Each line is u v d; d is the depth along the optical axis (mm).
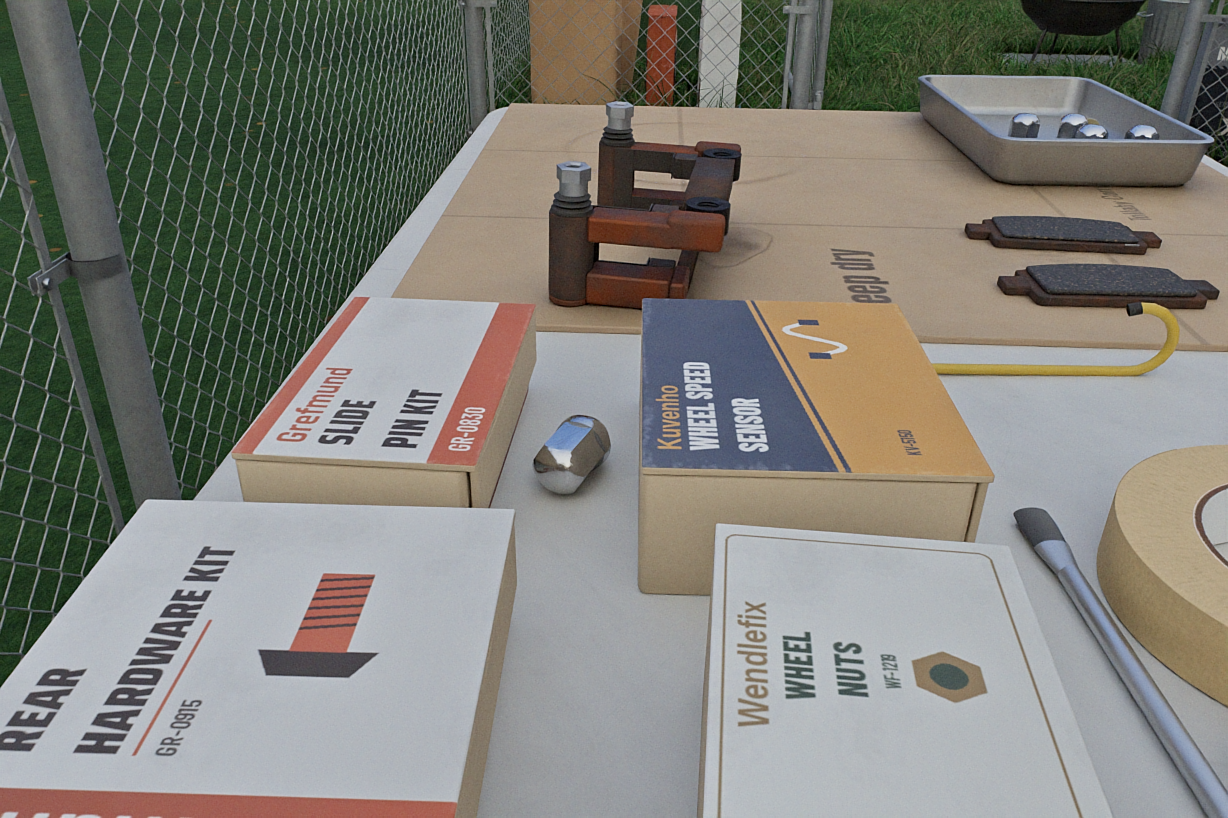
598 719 273
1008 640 221
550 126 852
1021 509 354
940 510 300
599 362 465
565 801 249
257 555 271
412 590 259
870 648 218
